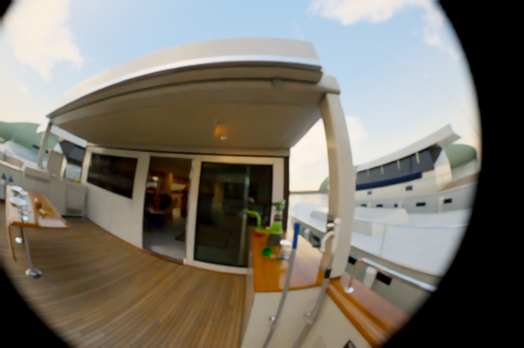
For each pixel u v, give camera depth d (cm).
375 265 25.0
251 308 49.5
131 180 747.9
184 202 595.2
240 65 85.4
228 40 123.2
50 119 162.7
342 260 51.7
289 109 116.3
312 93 92.7
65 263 62.1
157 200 359.6
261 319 42.0
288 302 44.5
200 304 94.7
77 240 127.4
